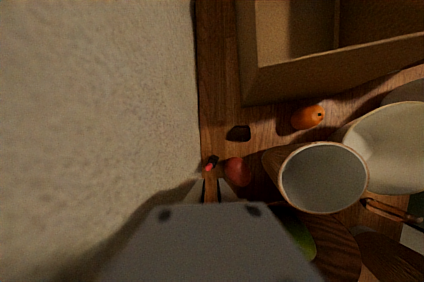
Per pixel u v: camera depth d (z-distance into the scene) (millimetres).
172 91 130
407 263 146
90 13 53
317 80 129
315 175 161
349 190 119
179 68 149
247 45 126
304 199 140
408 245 384
